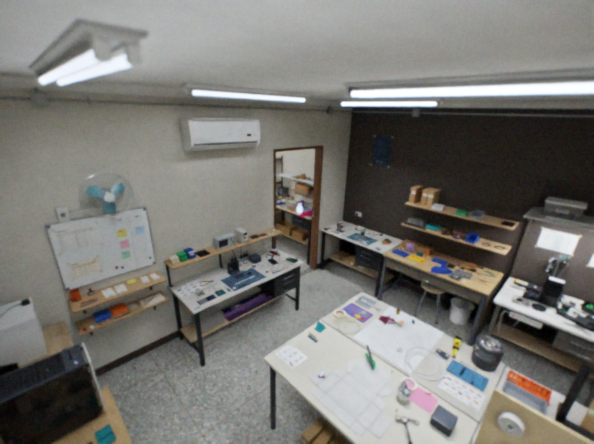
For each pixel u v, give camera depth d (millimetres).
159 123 2678
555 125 2925
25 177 2150
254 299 3927
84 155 2357
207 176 3156
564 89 1147
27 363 2140
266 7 545
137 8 570
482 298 3202
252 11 569
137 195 2719
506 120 3195
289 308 4041
